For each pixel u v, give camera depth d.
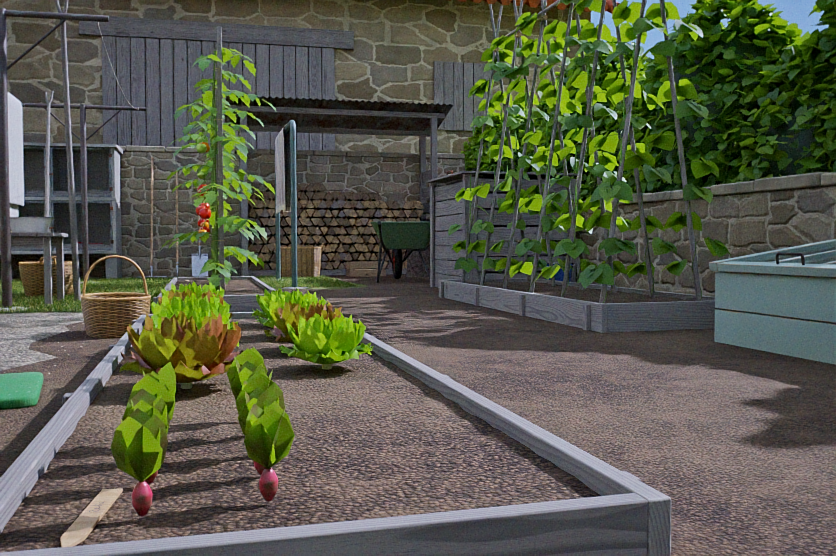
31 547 0.730
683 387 2.056
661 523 0.795
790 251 3.032
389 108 9.421
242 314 2.986
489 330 3.428
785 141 5.003
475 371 2.335
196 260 9.232
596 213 3.586
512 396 1.952
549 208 5.248
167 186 9.393
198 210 4.247
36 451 0.984
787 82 5.077
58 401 1.907
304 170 9.809
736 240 4.456
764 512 1.099
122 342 2.086
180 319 1.567
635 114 6.570
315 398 1.443
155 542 0.682
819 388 2.026
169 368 1.125
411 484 0.922
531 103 4.691
